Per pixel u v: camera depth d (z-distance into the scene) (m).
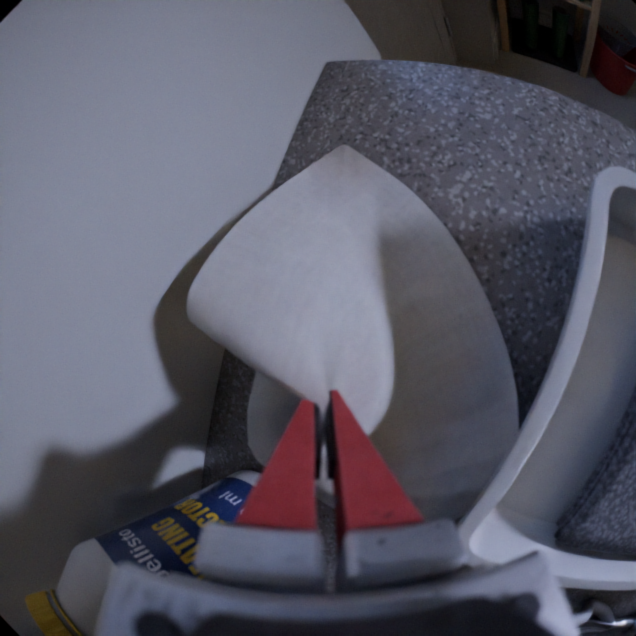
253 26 0.096
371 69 0.137
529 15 0.431
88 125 0.067
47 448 0.089
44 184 0.062
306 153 0.160
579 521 0.074
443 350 0.128
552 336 0.104
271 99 0.137
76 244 0.086
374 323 0.118
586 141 0.084
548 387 0.078
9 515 0.056
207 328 0.104
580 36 0.429
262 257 0.111
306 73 0.145
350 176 0.139
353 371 0.117
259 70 0.118
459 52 0.786
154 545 0.092
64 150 0.063
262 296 0.101
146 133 0.091
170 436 0.174
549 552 0.080
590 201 0.067
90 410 0.114
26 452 0.076
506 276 0.114
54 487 0.092
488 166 0.114
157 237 0.122
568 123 0.087
